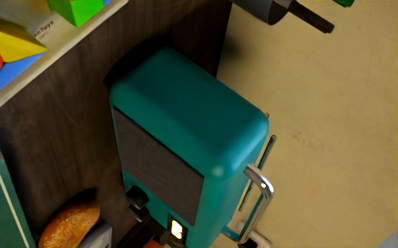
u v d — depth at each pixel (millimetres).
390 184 570
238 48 599
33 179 414
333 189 659
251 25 554
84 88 391
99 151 495
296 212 773
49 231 487
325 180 658
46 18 286
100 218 632
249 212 895
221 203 418
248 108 383
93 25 313
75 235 541
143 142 400
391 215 608
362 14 440
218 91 388
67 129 410
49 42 296
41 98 349
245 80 633
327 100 550
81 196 530
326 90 541
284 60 556
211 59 605
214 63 624
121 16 370
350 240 716
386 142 529
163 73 393
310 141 624
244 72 623
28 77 289
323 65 518
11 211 372
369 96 502
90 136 456
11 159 365
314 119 589
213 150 358
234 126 370
